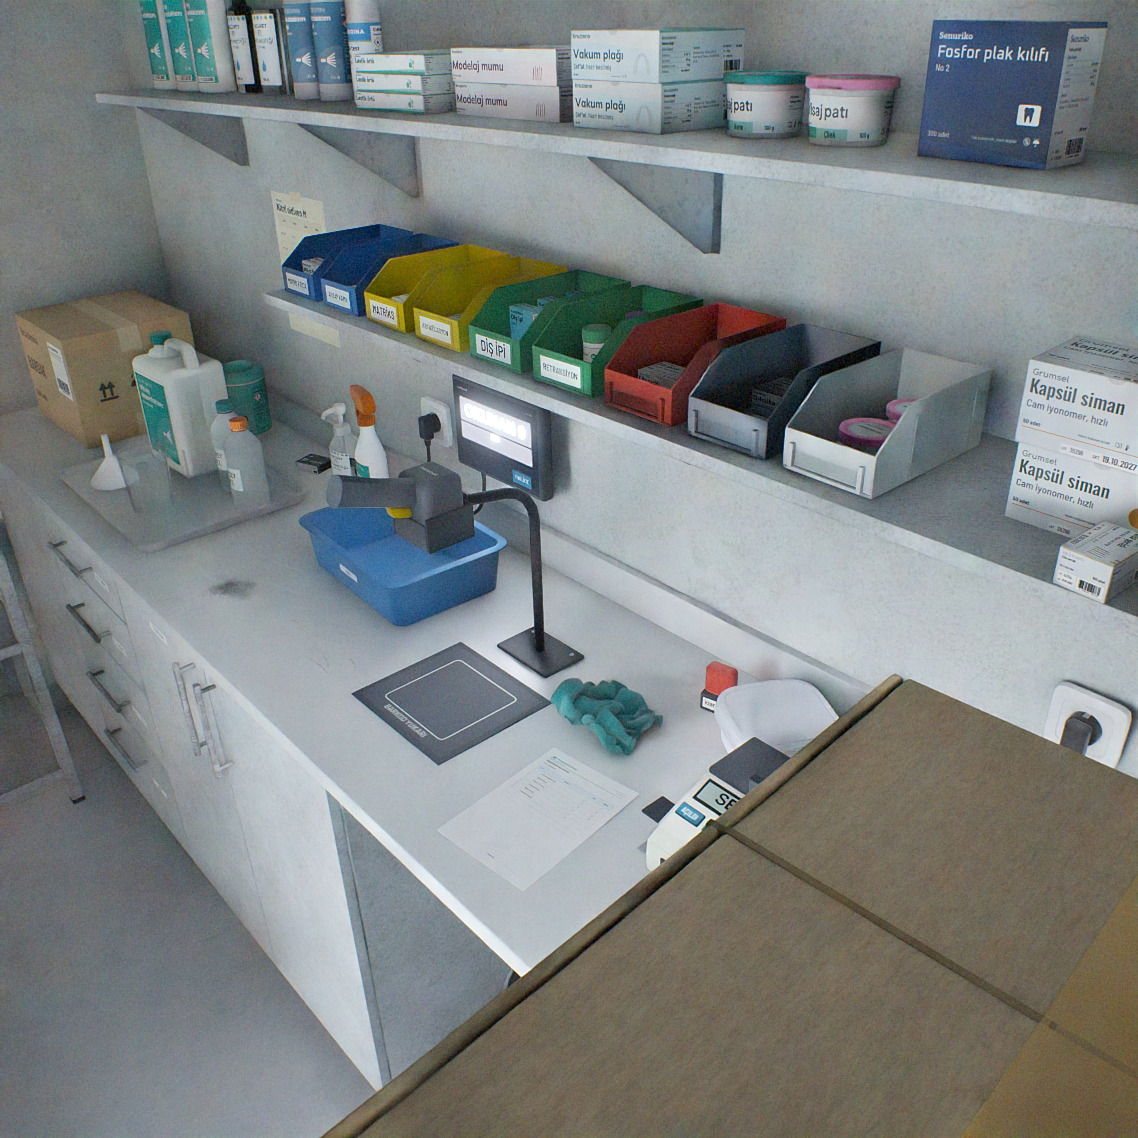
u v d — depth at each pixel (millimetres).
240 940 2209
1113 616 792
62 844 2471
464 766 1341
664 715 1429
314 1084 1904
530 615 1668
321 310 1614
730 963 192
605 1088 170
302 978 1895
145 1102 1870
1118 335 972
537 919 1113
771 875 211
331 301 1615
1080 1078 168
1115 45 886
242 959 2163
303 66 1601
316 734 1405
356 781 1318
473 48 1244
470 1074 172
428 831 1236
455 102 1345
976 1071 170
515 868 1180
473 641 1603
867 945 194
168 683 1885
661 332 1228
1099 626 1089
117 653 2136
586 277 1446
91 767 2727
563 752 1362
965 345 1097
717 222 1289
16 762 2563
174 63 1915
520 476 1693
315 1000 1879
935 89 858
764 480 1020
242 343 2521
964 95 841
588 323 1323
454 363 1363
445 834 1229
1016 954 191
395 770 1336
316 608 1700
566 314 1291
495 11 1459
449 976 1755
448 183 1680
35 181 2448
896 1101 166
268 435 2394
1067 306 1000
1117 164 845
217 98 1721
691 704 1450
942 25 835
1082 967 188
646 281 1421
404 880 1588
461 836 1226
